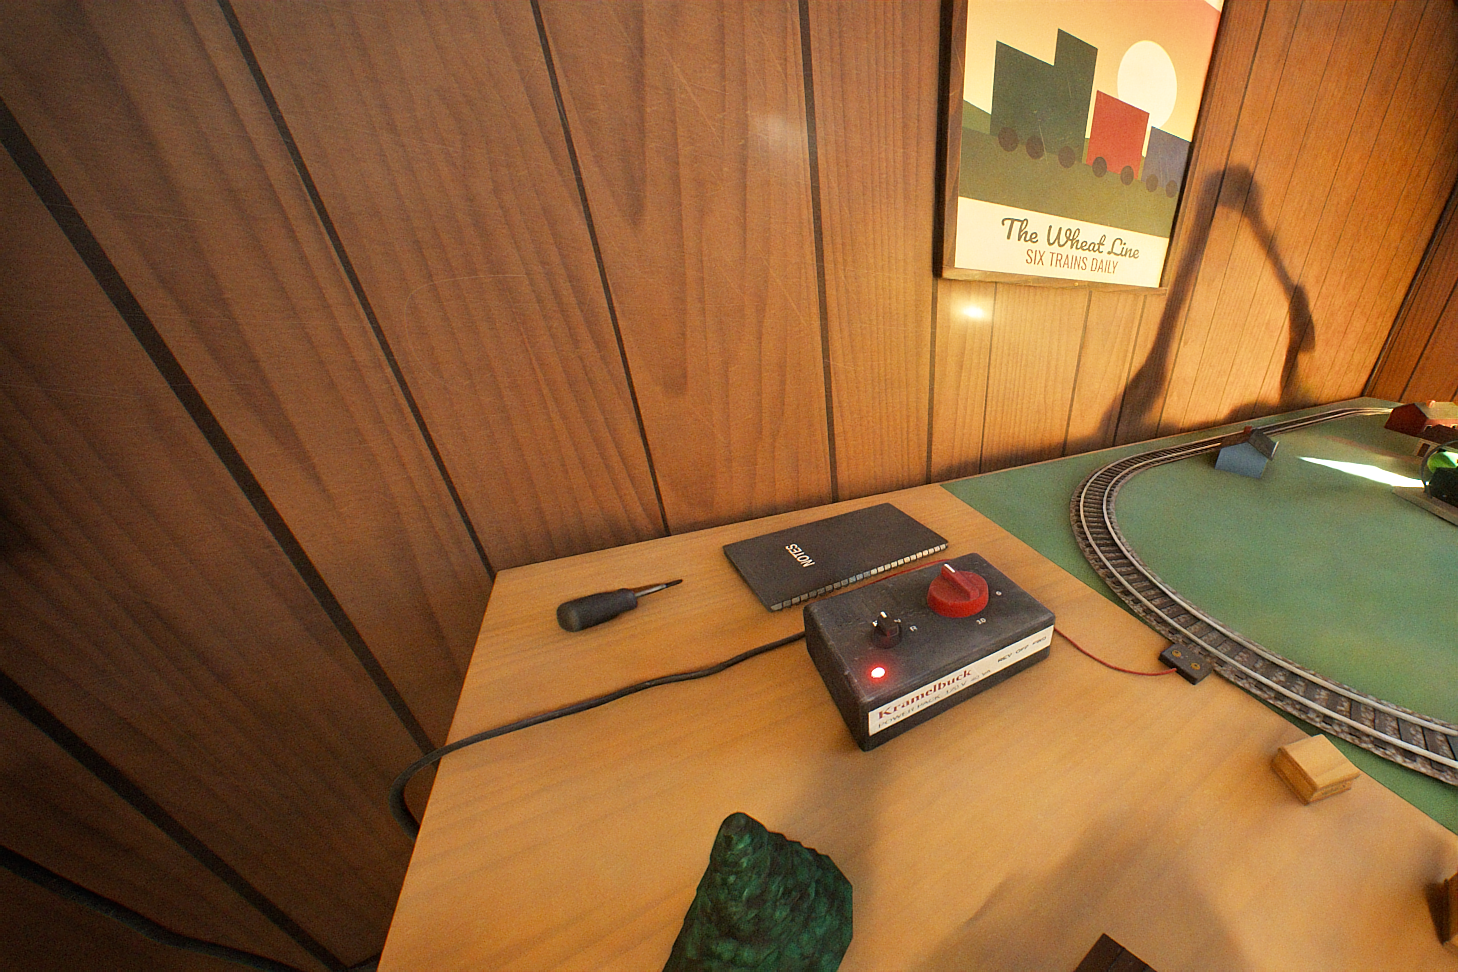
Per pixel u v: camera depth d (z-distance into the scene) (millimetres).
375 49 353
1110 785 336
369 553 459
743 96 484
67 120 301
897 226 625
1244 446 946
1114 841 302
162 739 430
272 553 423
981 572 471
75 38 292
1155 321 1018
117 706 407
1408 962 256
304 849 524
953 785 328
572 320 477
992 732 369
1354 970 252
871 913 259
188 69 316
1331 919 272
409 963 228
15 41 283
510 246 432
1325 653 482
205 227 342
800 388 636
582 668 396
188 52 314
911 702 345
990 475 862
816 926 219
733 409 598
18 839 405
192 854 473
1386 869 299
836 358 648
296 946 557
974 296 735
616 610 447
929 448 803
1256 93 916
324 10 335
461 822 285
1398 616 551
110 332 337
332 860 543
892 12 528
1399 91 1218
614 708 364
